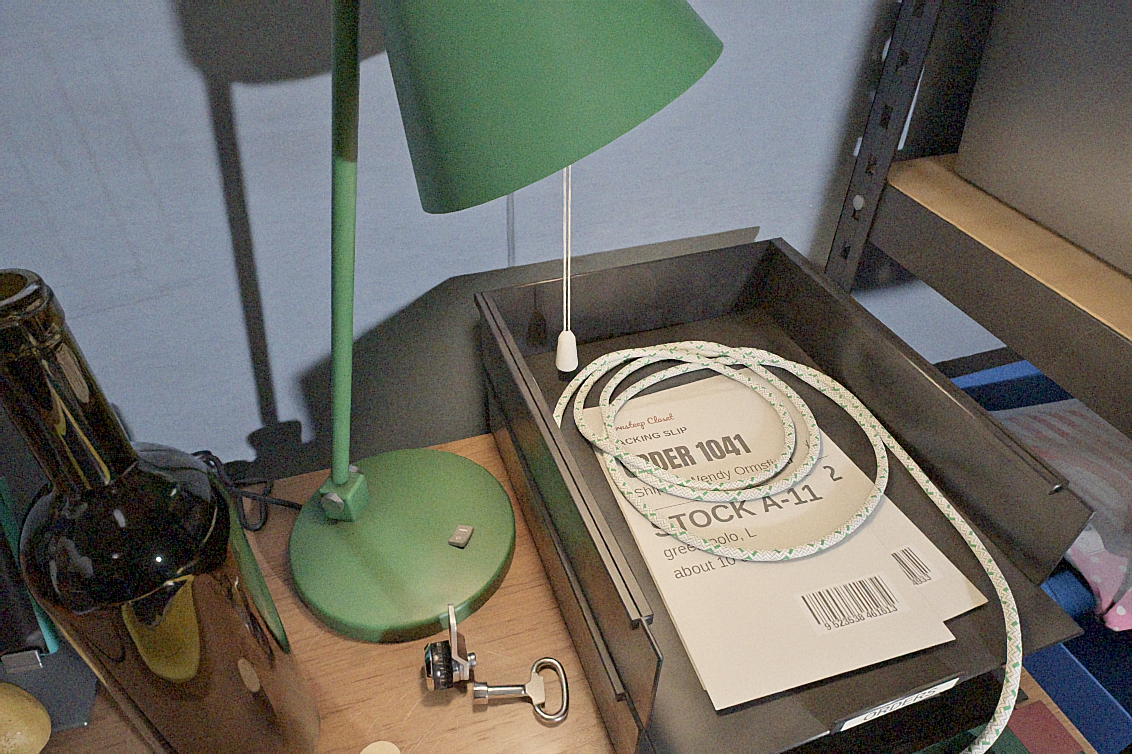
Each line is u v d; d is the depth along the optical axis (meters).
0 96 0.393
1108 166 0.447
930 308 0.757
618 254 0.588
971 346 0.822
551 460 0.404
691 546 0.433
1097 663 0.630
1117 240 0.453
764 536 0.439
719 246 0.616
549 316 0.560
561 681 0.444
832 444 0.501
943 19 0.548
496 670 0.454
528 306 0.547
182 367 0.528
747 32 0.505
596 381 0.555
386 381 0.594
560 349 0.528
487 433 0.667
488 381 0.558
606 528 0.364
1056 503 0.395
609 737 0.421
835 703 0.365
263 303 0.517
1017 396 0.833
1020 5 0.477
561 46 0.234
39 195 0.429
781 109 0.552
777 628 0.393
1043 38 0.467
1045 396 0.853
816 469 0.482
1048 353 0.454
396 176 0.490
